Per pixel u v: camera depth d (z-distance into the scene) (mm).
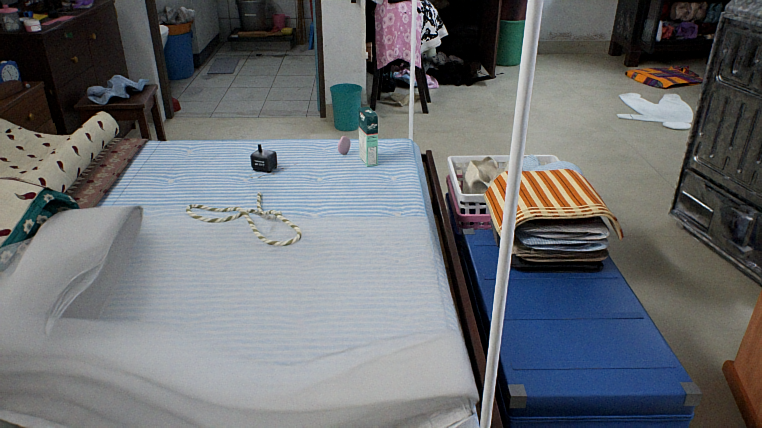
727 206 2303
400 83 4389
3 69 2491
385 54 3724
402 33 3640
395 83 4269
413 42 2152
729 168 2288
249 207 1772
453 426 919
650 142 3461
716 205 2367
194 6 4617
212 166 2029
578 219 1648
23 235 1385
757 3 2111
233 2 5470
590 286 1657
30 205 1430
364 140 1993
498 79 4554
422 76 3998
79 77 2901
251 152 2142
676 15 4756
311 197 1827
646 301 2159
